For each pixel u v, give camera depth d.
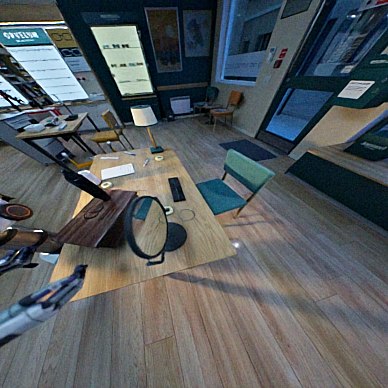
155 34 2.392
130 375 0.652
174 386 0.623
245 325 0.756
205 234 0.463
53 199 1.620
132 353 0.703
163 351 0.702
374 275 0.894
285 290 0.861
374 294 0.823
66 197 1.634
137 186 0.674
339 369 0.633
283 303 0.815
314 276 0.908
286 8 1.445
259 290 0.868
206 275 0.946
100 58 2.487
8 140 1.734
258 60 2.086
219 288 0.888
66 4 1.939
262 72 1.962
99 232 0.381
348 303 0.800
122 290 0.908
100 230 0.385
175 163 0.817
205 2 2.221
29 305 0.194
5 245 0.483
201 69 3.012
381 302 0.795
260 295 0.849
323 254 1.006
